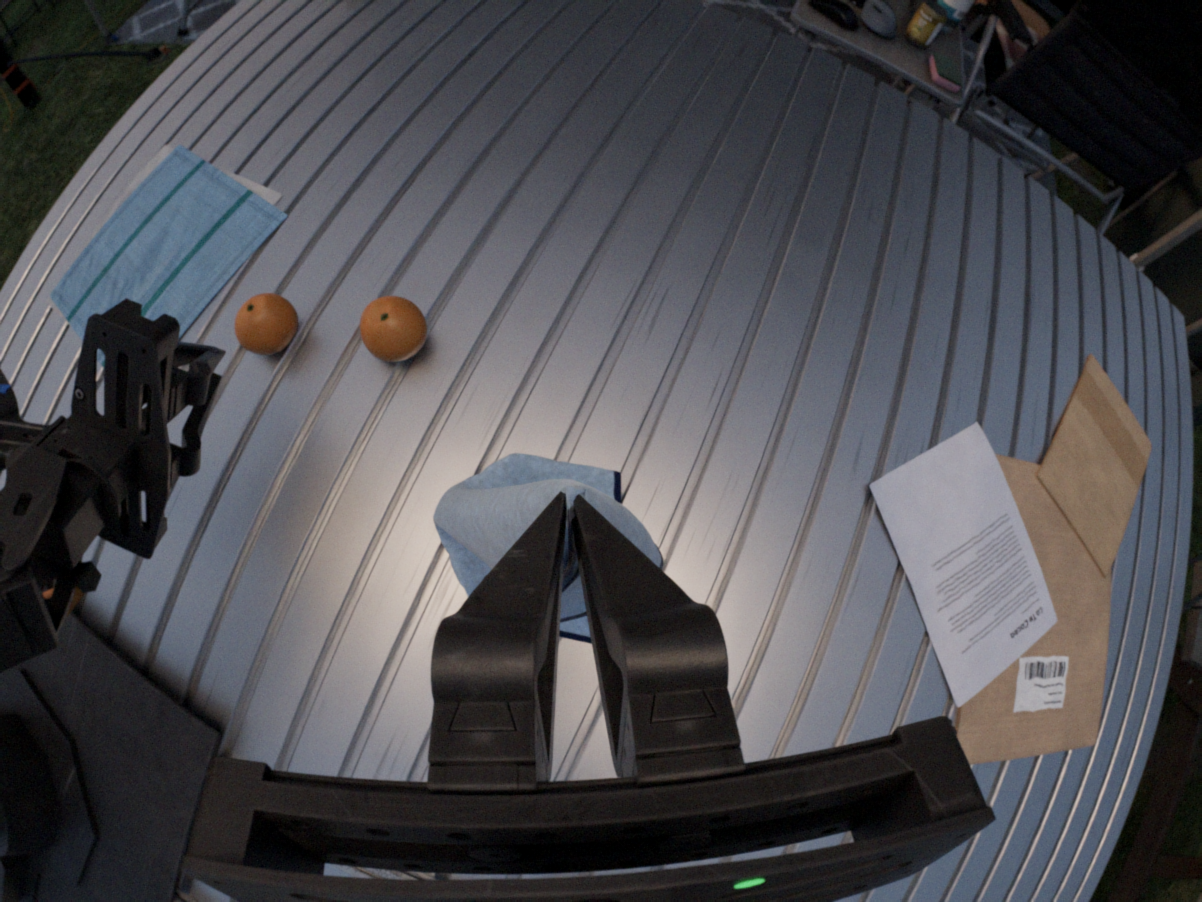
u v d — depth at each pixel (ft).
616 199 1.532
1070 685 1.324
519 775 0.290
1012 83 2.992
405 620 1.240
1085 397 1.556
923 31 2.887
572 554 0.533
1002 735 1.275
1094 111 2.690
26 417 1.222
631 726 0.317
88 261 1.345
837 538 1.371
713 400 1.420
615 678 0.448
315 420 1.357
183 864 0.215
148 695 1.041
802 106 1.711
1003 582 1.372
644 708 0.323
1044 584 1.385
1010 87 3.043
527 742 0.304
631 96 1.639
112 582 1.165
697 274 1.498
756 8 5.225
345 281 1.406
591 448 1.364
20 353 1.261
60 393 1.264
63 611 0.571
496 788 0.283
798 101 1.715
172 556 1.204
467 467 1.328
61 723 0.974
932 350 1.527
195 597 1.190
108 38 4.607
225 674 1.158
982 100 3.352
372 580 1.249
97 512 0.647
